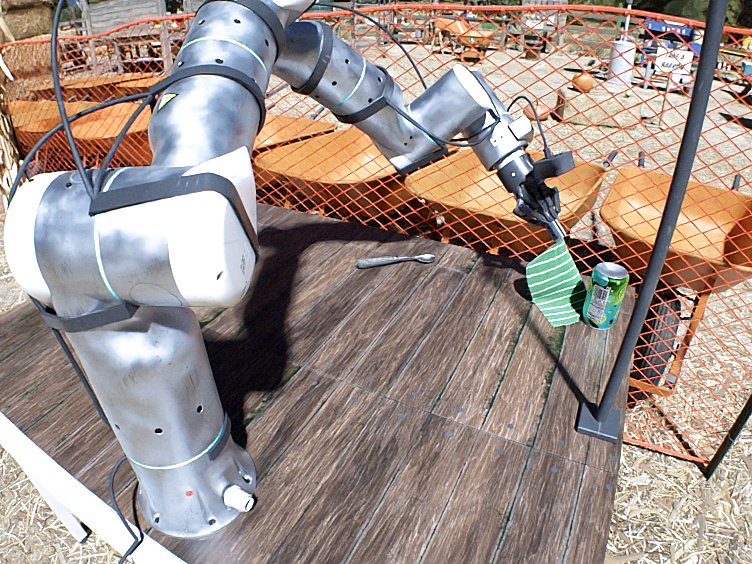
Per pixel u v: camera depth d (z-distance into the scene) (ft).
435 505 1.867
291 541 1.728
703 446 4.711
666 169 12.787
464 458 2.067
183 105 1.301
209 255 1.108
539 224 2.878
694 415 5.109
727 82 33.686
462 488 1.933
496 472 1.997
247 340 2.780
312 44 2.164
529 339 2.771
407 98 20.430
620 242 5.165
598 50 41.223
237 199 1.207
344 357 2.656
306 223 4.129
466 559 1.660
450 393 2.413
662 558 3.679
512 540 1.718
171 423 1.472
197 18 1.563
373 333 2.837
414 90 22.141
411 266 3.496
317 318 2.965
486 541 1.720
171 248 1.099
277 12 1.702
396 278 3.357
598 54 41.902
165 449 1.510
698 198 6.561
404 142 2.758
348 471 2.015
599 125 16.887
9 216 1.117
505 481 1.955
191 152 1.232
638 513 4.095
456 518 1.813
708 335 6.360
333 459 2.070
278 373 2.544
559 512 1.810
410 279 3.345
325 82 2.305
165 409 1.435
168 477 1.583
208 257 1.108
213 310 3.037
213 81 1.365
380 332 2.844
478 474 1.991
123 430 1.460
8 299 7.268
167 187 1.117
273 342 2.766
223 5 1.546
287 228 4.050
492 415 2.280
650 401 5.353
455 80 2.578
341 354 2.677
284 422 2.252
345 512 1.843
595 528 1.734
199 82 1.349
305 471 2.013
